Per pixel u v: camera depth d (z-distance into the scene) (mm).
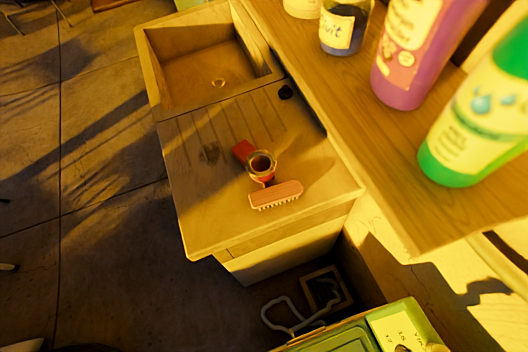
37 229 1848
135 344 1447
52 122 2333
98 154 2105
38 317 1577
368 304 1250
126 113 2284
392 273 888
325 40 433
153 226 1763
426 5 271
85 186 1975
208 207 853
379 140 363
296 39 481
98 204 1889
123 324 1500
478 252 448
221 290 1529
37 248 1781
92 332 1500
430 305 734
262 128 980
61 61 2740
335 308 1349
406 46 310
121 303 1555
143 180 1943
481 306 561
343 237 1245
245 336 1409
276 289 1500
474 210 305
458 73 403
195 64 1513
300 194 808
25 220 1892
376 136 366
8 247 1809
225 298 1507
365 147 360
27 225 1871
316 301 1418
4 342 1548
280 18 515
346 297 1367
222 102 1064
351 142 366
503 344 566
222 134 988
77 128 2266
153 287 1579
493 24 360
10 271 1728
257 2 549
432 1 266
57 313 1574
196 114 1049
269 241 1002
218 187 883
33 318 1578
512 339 541
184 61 1536
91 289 1612
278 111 1010
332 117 390
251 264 1174
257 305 1473
